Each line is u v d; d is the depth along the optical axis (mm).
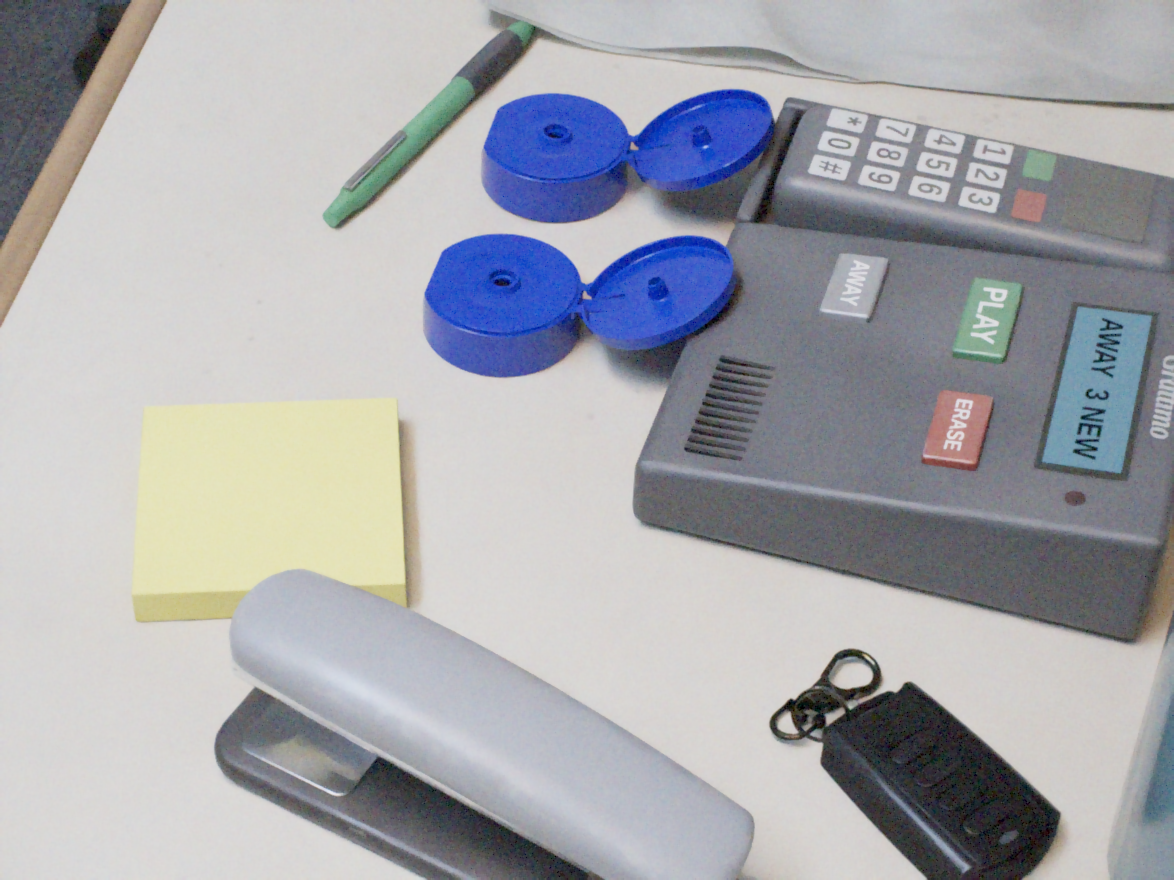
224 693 641
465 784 564
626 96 844
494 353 728
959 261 730
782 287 727
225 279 764
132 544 679
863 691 646
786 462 669
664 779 567
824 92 850
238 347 741
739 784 626
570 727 570
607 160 787
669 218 795
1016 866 599
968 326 702
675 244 746
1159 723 555
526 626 663
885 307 716
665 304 726
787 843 613
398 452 694
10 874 596
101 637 654
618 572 679
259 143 816
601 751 568
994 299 710
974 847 598
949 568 663
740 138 780
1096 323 702
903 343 703
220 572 657
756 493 666
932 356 698
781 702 646
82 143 813
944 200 746
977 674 656
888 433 675
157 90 836
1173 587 682
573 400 729
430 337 741
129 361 735
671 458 674
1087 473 656
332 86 841
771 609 671
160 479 682
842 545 670
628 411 727
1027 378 688
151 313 751
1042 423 673
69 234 778
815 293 724
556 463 709
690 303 721
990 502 651
